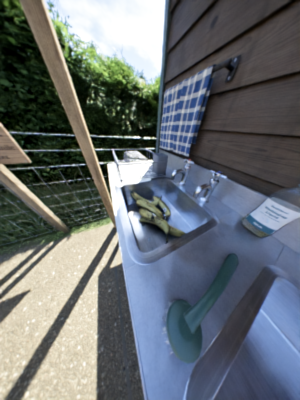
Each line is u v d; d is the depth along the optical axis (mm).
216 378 105
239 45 268
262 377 169
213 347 123
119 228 269
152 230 429
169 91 486
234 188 358
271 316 227
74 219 1219
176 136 524
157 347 121
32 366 466
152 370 108
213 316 147
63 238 1042
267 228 248
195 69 403
